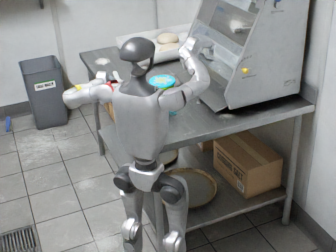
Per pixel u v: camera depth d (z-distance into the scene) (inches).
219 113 86.27
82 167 127.78
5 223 109.13
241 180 98.49
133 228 83.42
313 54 85.24
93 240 102.92
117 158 115.07
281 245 98.68
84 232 105.22
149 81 92.95
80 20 149.19
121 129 70.15
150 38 121.80
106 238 103.21
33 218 110.34
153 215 96.01
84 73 158.48
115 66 108.51
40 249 101.16
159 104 65.76
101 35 154.46
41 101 141.62
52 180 123.18
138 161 73.26
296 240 99.72
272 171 98.42
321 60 83.33
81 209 112.39
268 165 96.97
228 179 104.10
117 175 77.65
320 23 81.33
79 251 100.11
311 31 84.18
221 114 85.90
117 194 116.67
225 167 103.87
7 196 118.09
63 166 128.64
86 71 158.43
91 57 114.31
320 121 88.07
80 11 147.80
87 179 122.94
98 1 148.60
